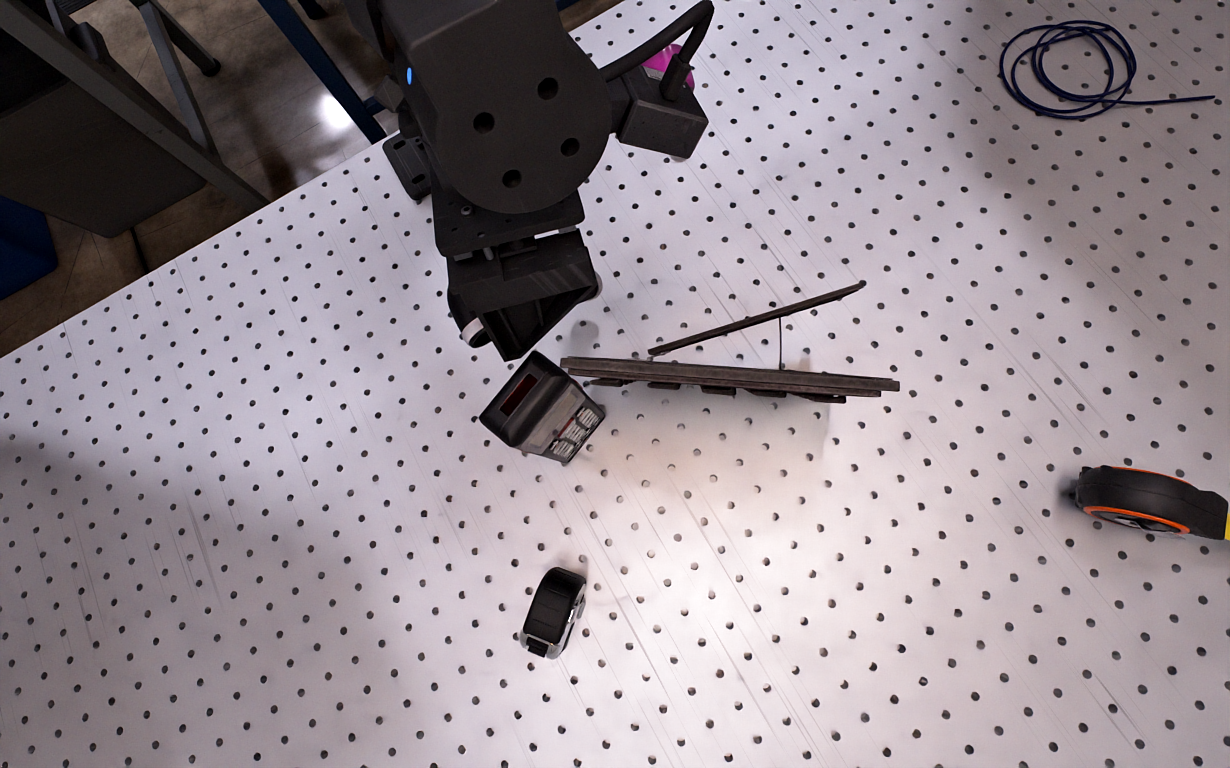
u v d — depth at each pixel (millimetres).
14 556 545
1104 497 410
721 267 539
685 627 465
